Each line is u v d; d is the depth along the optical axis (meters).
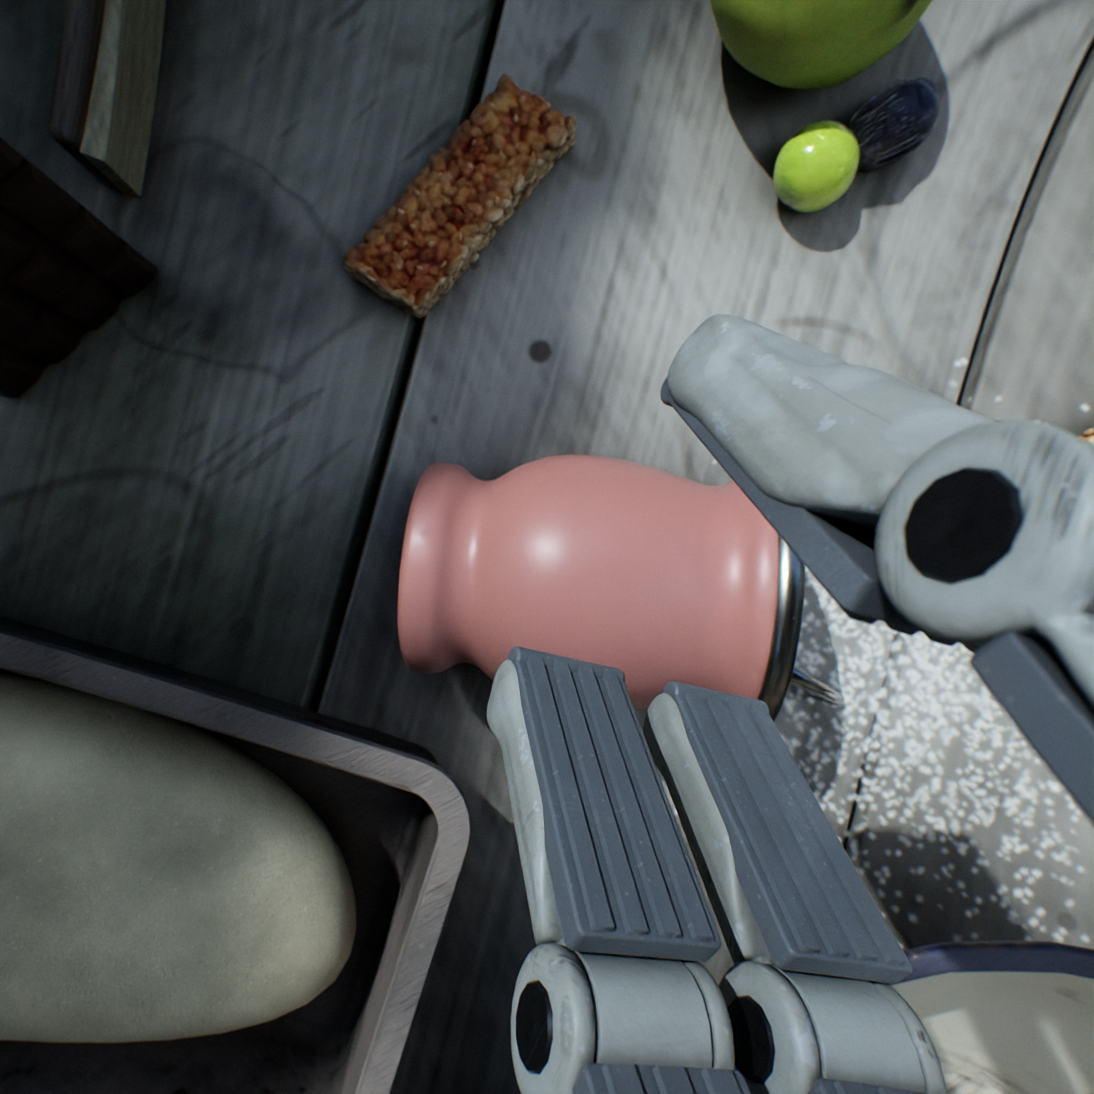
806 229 0.297
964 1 0.299
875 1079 0.099
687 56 0.298
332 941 0.243
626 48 0.298
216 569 0.293
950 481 0.058
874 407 0.073
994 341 0.297
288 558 0.294
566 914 0.092
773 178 0.287
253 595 0.293
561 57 0.298
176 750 0.245
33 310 0.267
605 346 0.296
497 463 0.295
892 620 0.067
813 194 0.279
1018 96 0.298
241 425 0.295
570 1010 0.086
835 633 0.294
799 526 0.072
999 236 0.298
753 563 0.214
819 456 0.072
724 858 0.113
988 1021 0.259
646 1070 0.085
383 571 0.294
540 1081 0.088
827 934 0.104
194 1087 0.257
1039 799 0.293
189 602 0.293
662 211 0.297
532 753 0.109
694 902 0.098
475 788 0.293
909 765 0.293
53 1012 0.224
